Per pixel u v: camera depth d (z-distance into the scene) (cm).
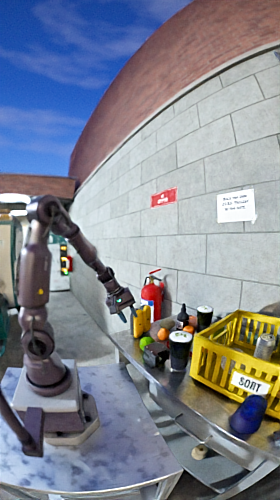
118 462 22.3
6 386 40.1
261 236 67.4
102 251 225.6
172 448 55.8
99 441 28.8
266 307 64.7
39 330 31.6
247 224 72.9
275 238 62.0
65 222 38.9
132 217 159.3
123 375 61.1
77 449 24.4
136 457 24.4
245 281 74.2
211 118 82.2
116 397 48.3
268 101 52.1
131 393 50.8
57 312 293.5
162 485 20.2
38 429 18.5
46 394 28.5
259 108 57.3
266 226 65.2
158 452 26.1
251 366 31.8
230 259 81.1
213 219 88.9
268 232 64.6
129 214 163.9
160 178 124.5
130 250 163.3
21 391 27.5
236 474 29.1
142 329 77.1
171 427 72.1
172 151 112.2
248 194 71.1
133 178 157.1
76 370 41.9
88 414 35.5
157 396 51.1
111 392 50.6
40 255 32.8
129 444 28.8
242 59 51.6
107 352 186.1
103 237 221.7
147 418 39.2
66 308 318.3
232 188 78.0
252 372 43.2
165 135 117.2
